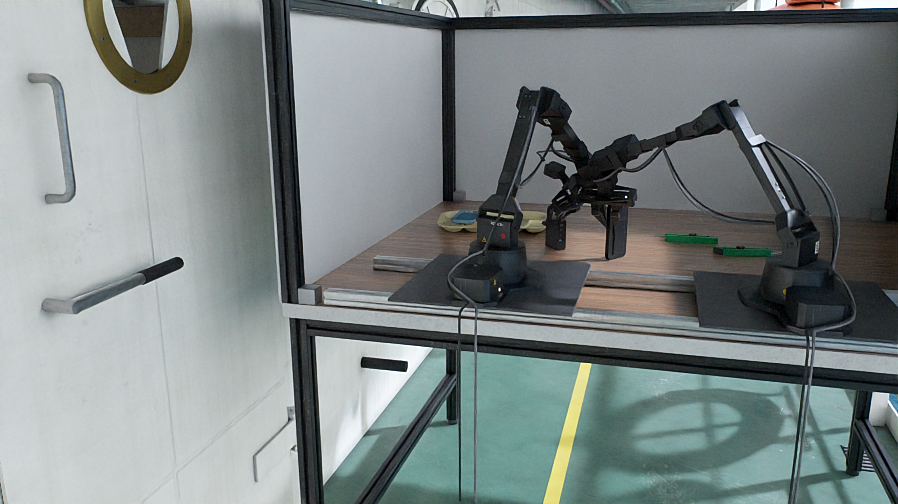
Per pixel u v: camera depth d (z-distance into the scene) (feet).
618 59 8.407
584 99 8.613
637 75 8.393
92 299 4.288
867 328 4.461
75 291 4.439
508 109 8.880
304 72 5.514
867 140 7.919
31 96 4.043
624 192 6.118
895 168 7.794
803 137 8.081
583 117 8.664
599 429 9.763
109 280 4.713
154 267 4.841
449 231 7.603
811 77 7.921
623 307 5.240
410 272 6.141
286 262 5.322
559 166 6.618
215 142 5.751
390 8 6.755
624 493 8.320
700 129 5.095
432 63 8.490
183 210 5.411
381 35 6.939
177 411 5.487
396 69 7.377
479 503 8.151
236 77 5.980
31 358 4.151
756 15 7.809
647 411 10.252
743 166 8.317
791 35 7.878
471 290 4.905
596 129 8.657
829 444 9.344
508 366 11.788
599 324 4.821
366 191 6.821
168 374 5.357
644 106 8.451
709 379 11.261
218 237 5.869
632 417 10.083
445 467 8.877
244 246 6.252
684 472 8.734
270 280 6.716
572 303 4.955
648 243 7.052
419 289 5.280
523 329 4.930
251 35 6.159
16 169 3.977
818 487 8.411
